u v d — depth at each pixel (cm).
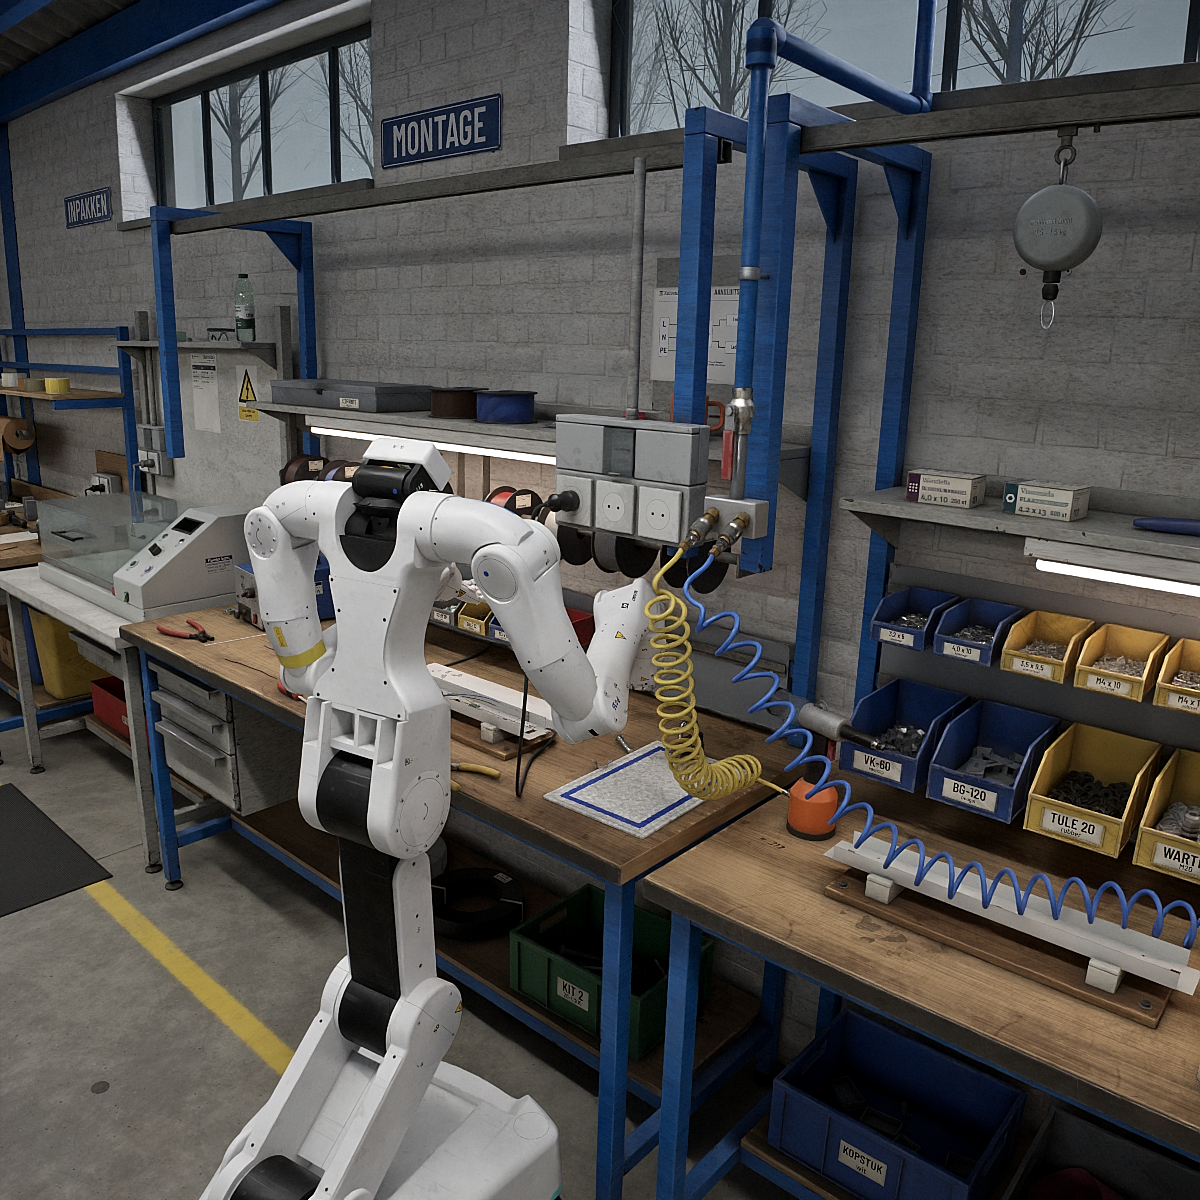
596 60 238.7
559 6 229.9
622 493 164.1
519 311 257.0
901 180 171.5
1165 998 128.2
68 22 387.5
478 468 278.5
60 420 483.3
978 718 182.1
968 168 175.0
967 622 181.1
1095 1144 175.2
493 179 186.0
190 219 265.0
